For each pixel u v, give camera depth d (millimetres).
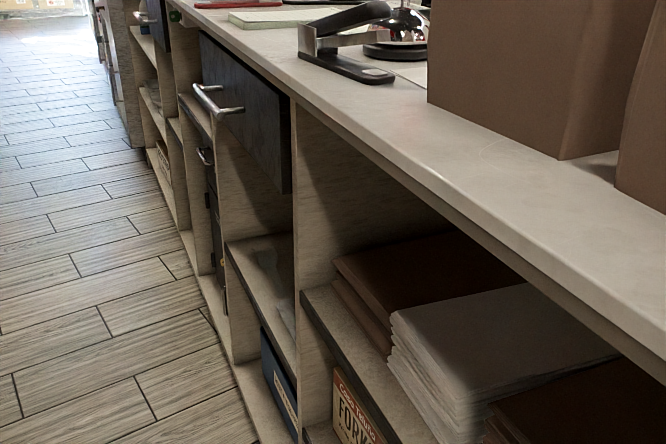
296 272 766
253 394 1317
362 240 775
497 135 420
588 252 274
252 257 1190
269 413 1268
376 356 656
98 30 3996
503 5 389
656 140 305
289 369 896
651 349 232
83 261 2003
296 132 668
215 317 1567
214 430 1353
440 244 786
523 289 654
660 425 467
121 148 2970
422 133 422
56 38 5485
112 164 2780
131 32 2458
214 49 933
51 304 1783
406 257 752
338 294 746
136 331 1670
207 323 1705
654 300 240
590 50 342
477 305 625
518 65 387
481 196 327
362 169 726
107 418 1384
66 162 2793
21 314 1738
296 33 777
